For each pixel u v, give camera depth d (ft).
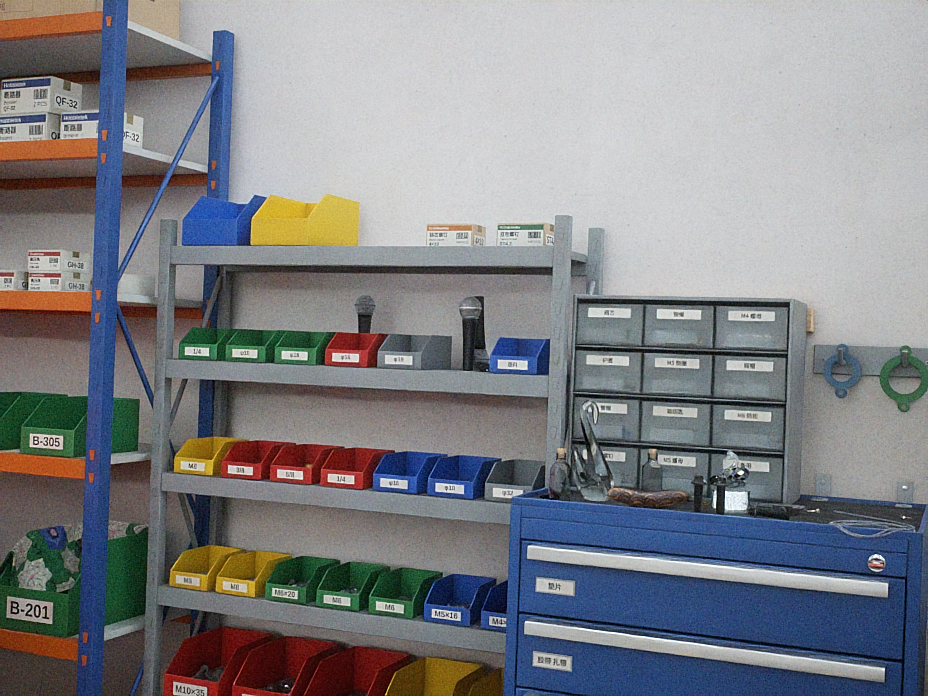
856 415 8.007
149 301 9.177
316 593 8.726
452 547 9.139
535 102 8.939
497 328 9.026
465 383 8.102
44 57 9.880
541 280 8.895
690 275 8.460
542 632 7.069
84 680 8.519
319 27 9.676
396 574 8.767
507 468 8.409
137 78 10.141
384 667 8.679
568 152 8.830
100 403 8.515
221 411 9.766
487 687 8.559
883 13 7.985
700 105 8.454
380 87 9.449
